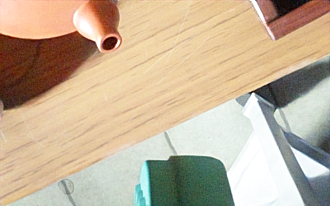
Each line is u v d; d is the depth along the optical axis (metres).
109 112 0.278
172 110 0.279
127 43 0.276
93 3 0.223
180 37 0.277
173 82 0.278
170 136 1.091
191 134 1.092
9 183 0.279
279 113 1.094
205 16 0.276
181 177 0.074
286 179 0.657
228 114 1.092
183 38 0.277
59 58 0.276
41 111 0.277
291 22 0.249
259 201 0.877
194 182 0.073
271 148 0.771
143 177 0.080
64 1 0.221
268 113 0.942
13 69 0.275
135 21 0.276
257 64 0.278
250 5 0.272
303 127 1.097
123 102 0.278
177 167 0.076
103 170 1.092
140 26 0.276
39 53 0.275
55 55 0.276
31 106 0.277
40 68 0.276
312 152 0.892
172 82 0.278
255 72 0.278
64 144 0.278
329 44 0.279
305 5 0.250
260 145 0.826
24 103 0.277
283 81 1.090
